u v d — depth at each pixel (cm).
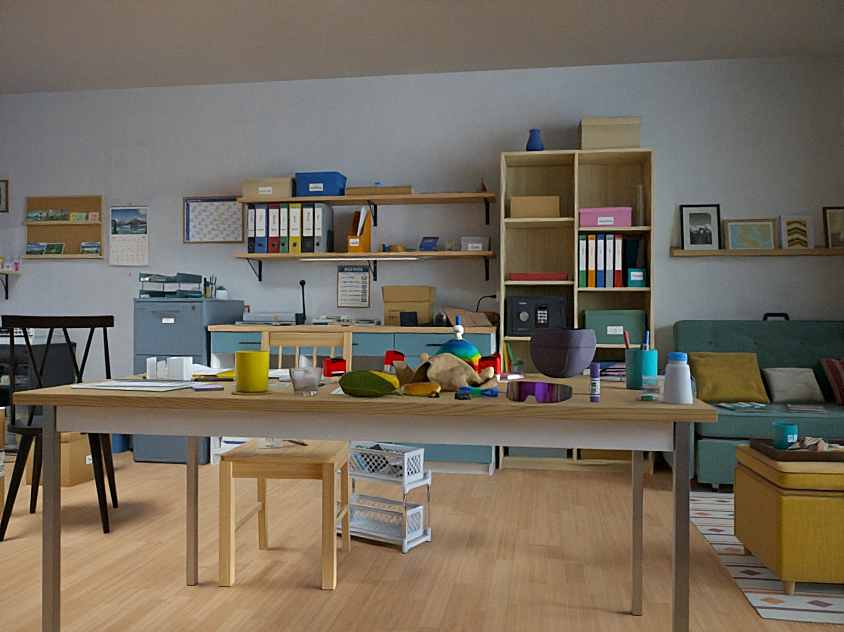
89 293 530.7
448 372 181.4
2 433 328.9
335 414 167.0
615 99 471.4
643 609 231.7
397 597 240.7
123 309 526.4
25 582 252.8
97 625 218.1
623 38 427.0
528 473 431.0
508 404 155.8
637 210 447.2
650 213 433.1
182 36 426.7
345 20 402.6
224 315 478.3
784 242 450.2
